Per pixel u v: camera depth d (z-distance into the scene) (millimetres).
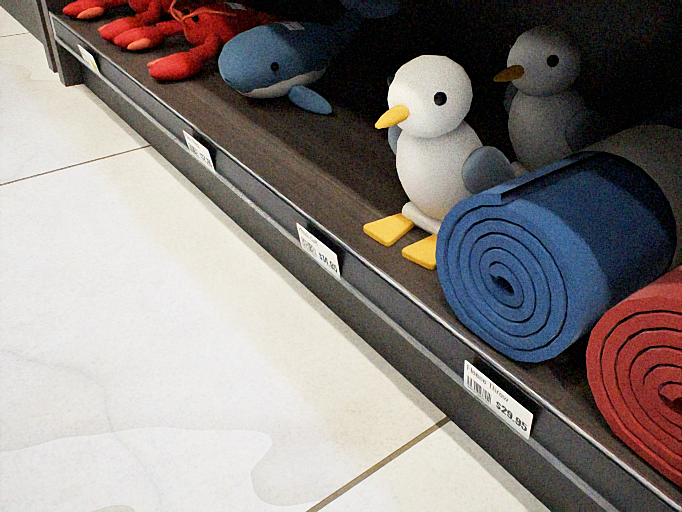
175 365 567
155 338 593
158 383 549
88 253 695
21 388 538
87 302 630
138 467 480
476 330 435
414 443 510
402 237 537
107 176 833
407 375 560
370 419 527
